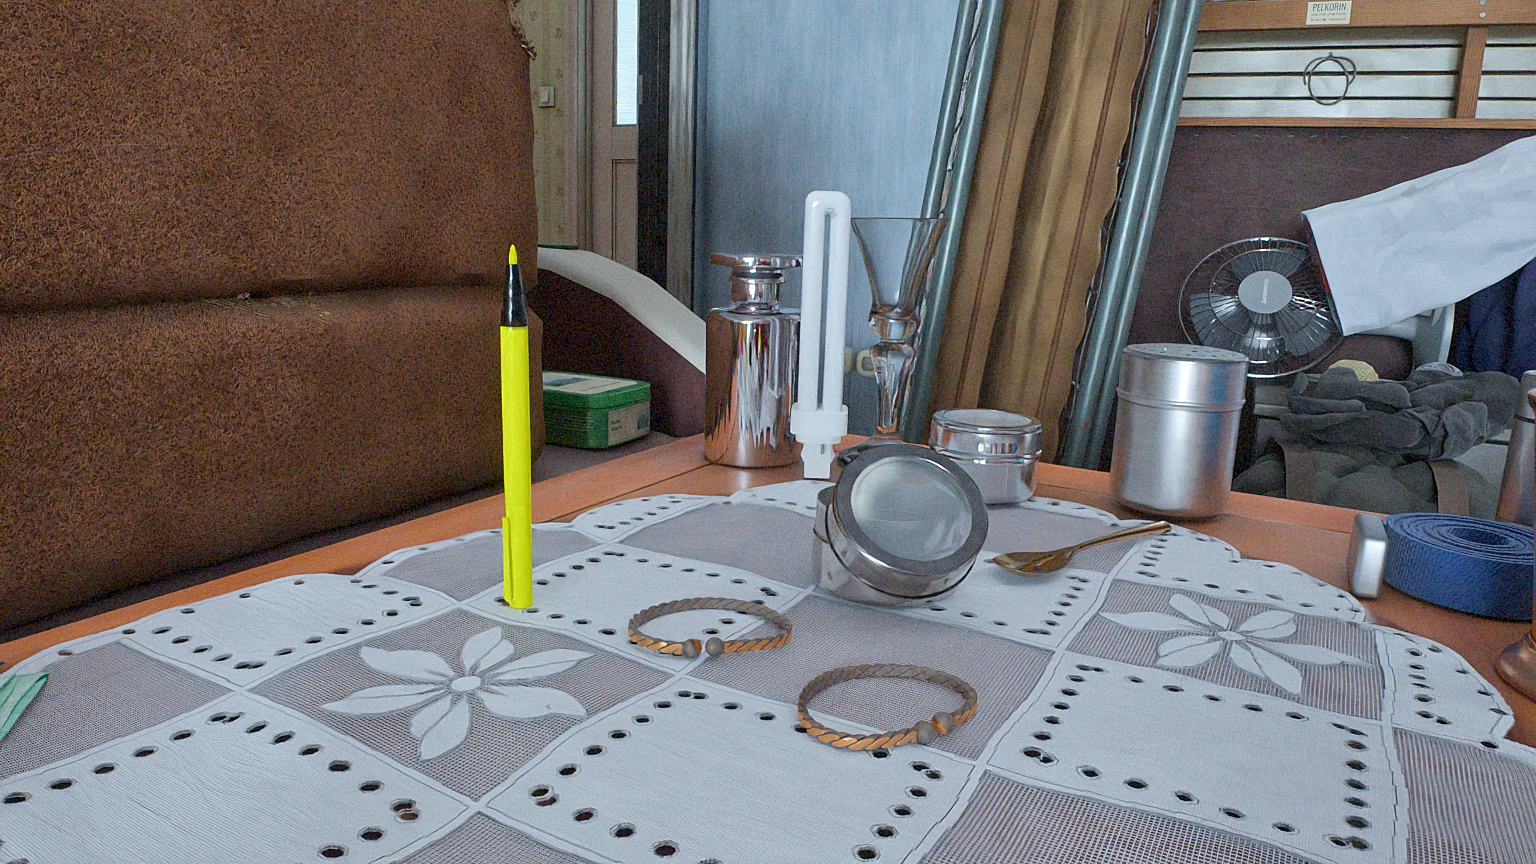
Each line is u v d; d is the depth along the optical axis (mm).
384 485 851
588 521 495
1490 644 385
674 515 516
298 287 754
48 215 582
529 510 383
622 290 1383
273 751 273
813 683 322
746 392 617
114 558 657
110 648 342
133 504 656
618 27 3937
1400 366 1630
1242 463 1771
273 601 384
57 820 239
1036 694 328
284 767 265
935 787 272
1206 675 353
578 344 1422
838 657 360
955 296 1096
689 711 308
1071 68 1178
